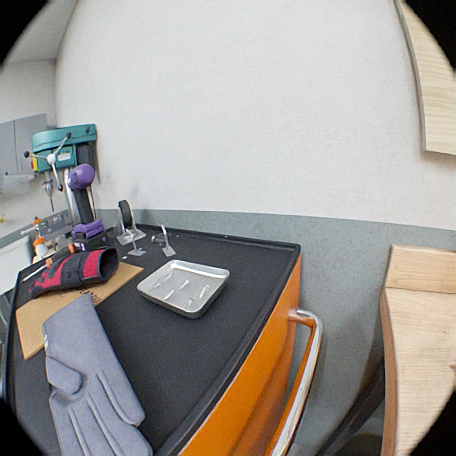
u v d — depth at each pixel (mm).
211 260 337
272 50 261
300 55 240
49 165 557
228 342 172
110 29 488
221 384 122
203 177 437
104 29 512
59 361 124
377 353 294
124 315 217
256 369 183
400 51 139
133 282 293
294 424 132
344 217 286
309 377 176
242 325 190
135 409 90
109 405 90
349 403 365
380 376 243
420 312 173
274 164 334
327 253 320
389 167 218
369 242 268
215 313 213
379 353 291
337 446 355
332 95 237
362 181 252
